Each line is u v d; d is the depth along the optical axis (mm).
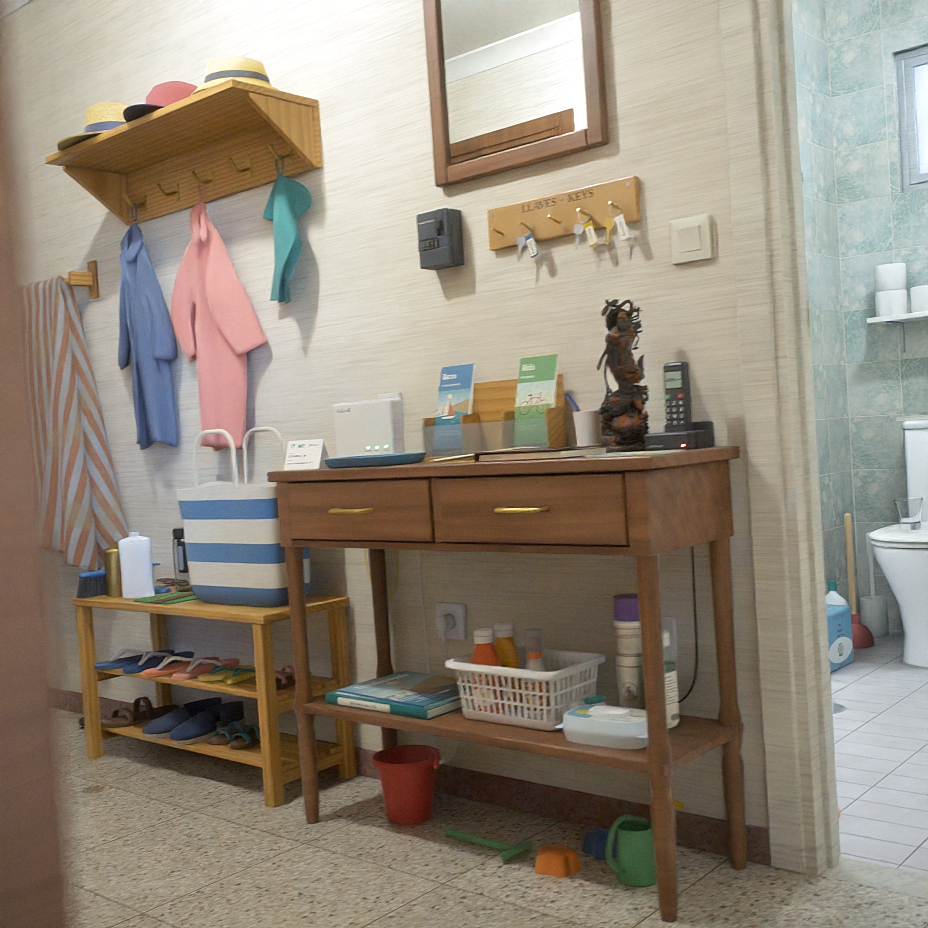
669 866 1866
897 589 3549
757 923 1848
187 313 3052
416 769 2404
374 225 2662
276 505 2641
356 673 2804
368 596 2758
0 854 253
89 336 3522
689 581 2161
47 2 3559
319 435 2839
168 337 3135
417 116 2549
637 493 1850
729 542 2057
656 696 1859
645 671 1867
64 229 3579
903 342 4095
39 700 262
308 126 2737
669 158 2131
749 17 1992
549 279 2335
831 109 4219
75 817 2627
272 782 2596
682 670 2184
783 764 2041
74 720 3602
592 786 2345
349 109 2692
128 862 2314
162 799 2720
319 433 2838
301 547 2465
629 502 1861
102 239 3438
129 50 3279
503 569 2467
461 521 2106
